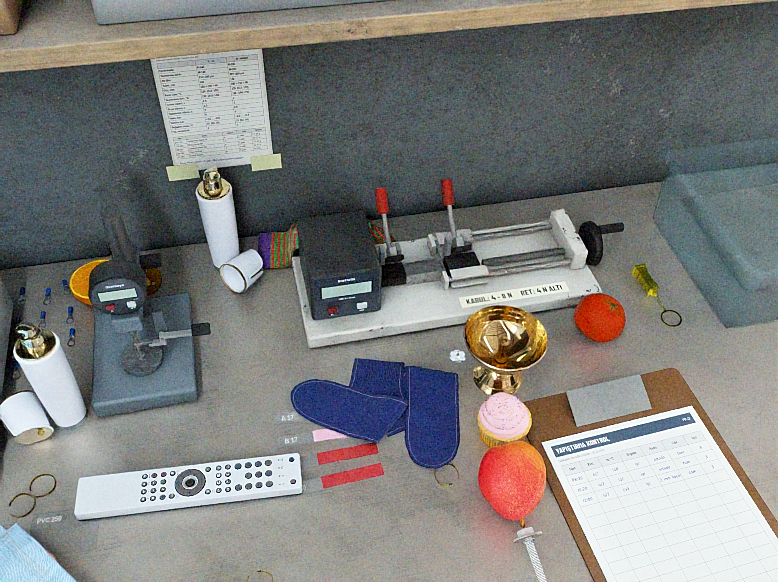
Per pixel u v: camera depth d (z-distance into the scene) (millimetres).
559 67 1047
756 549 827
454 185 1161
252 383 958
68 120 939
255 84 959
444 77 1017
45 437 891
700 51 1082
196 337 1004
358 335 991
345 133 1046
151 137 983
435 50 984
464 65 1010
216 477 850
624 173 1224
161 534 824
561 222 1082
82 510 819
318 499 856
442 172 1137
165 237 1107
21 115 920
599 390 944
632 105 1125
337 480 871
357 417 921
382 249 1024
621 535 834
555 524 845
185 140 995
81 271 1034
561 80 1064
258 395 947
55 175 991
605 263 1118
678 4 717
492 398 887
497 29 982
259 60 936
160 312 895
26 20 638
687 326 1042
